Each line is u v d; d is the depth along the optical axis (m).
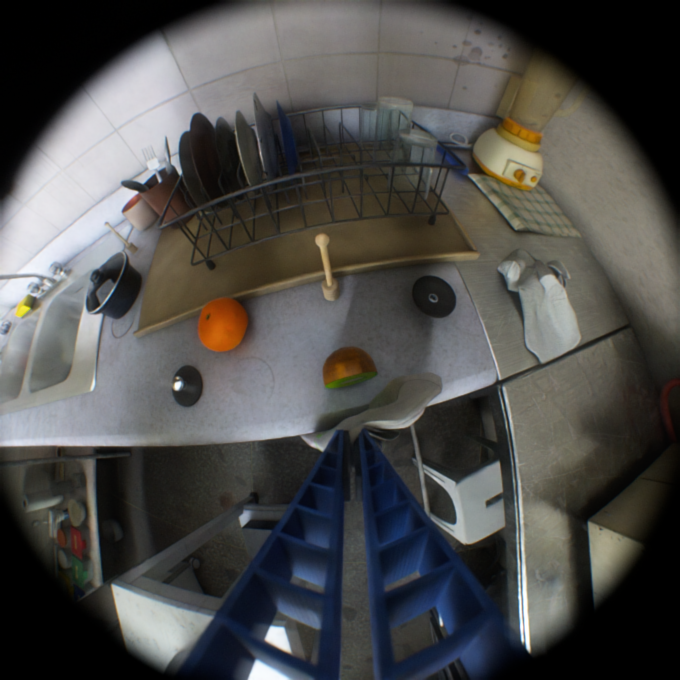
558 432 0.215
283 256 0.315
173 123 0.277
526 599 0.142
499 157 0.306
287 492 1.018
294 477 1.041
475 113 0.349
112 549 0.846
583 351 0.243
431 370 0.262
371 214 0.331
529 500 0.194
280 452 1.082
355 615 0.745
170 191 0.283
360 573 0.847
